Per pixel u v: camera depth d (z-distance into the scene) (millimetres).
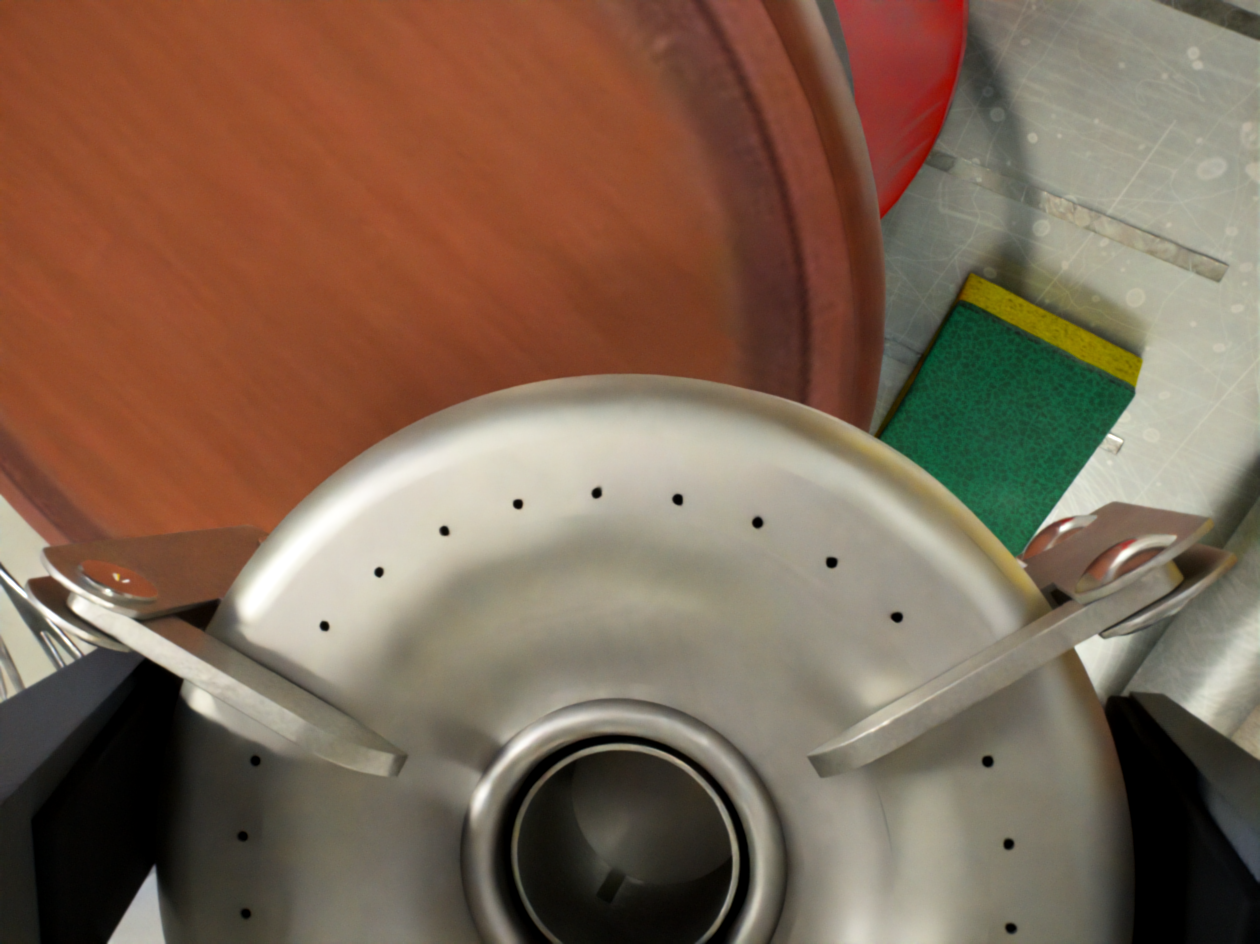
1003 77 393
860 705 107
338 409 267
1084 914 103
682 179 215
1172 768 116
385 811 116
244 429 280
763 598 107
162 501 301
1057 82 388
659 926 124
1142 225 400
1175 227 397
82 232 268
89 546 117
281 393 271
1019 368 409
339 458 274
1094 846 103
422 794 116
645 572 109
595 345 237
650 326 231
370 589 111
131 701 114
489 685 115
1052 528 130
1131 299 413
